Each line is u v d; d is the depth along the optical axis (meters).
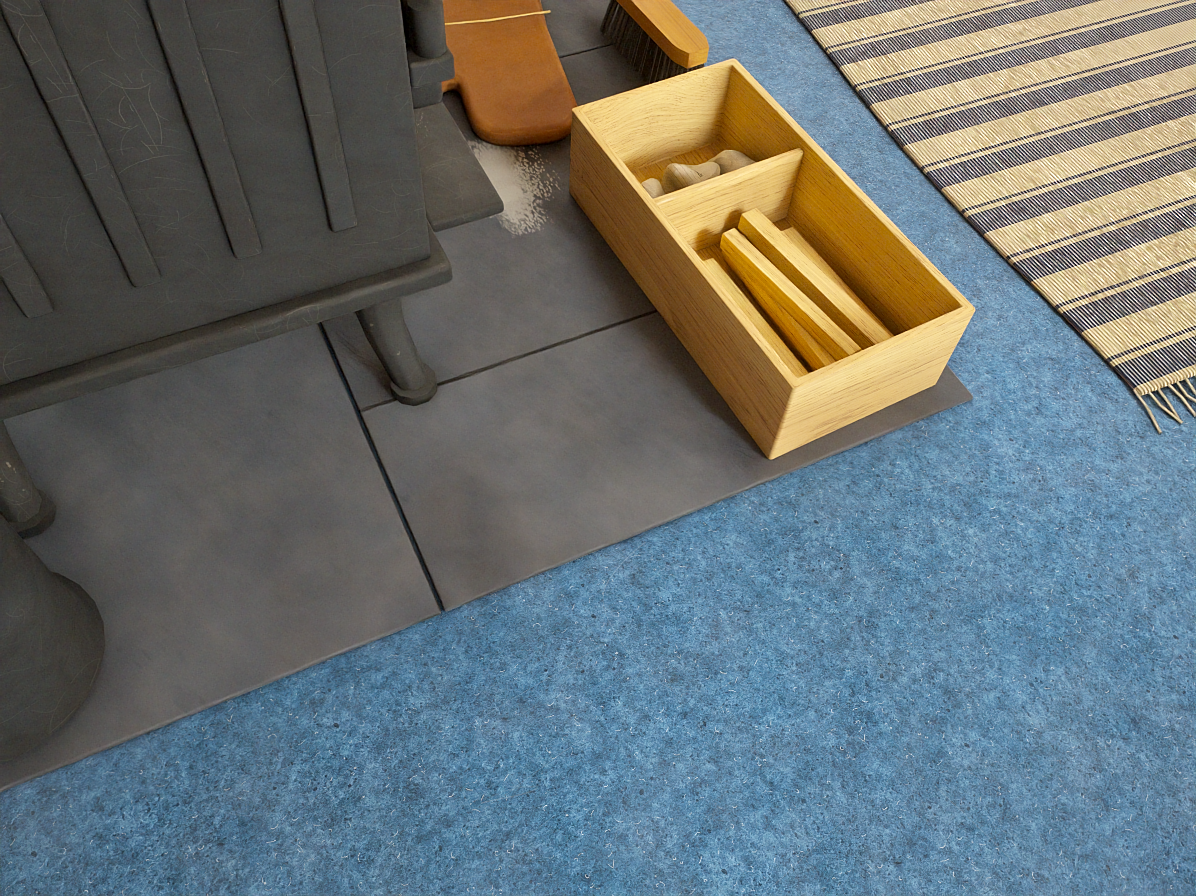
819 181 0.931
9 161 0.555
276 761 0.699
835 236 0.941
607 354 0.905
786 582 0.794
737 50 1.169
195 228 0.642
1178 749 0.735
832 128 1.100
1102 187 1.058
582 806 0.692
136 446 0.828
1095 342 0.940
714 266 0.938
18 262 0.599
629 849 0.678
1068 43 1.196
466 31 1.119
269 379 0.872
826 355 0.865
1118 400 0.911
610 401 0.876
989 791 0.711
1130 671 0.767
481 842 0.676
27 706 0.667
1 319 0.631
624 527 0.808
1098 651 0.775
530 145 1.053
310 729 0.712
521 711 0.726
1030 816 0.703
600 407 0.872
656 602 0.779
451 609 0.765
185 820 0.675
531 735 0.717
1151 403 0.911
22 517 0.769
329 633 0.747
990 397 0.906
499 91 1.065
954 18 1.212
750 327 0.799
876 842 0.689
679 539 0.810
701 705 0.735
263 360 0.882
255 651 0.736
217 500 0.804
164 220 0.627
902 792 0.708
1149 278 0.988
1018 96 1.136
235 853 0.665
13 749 0.677
